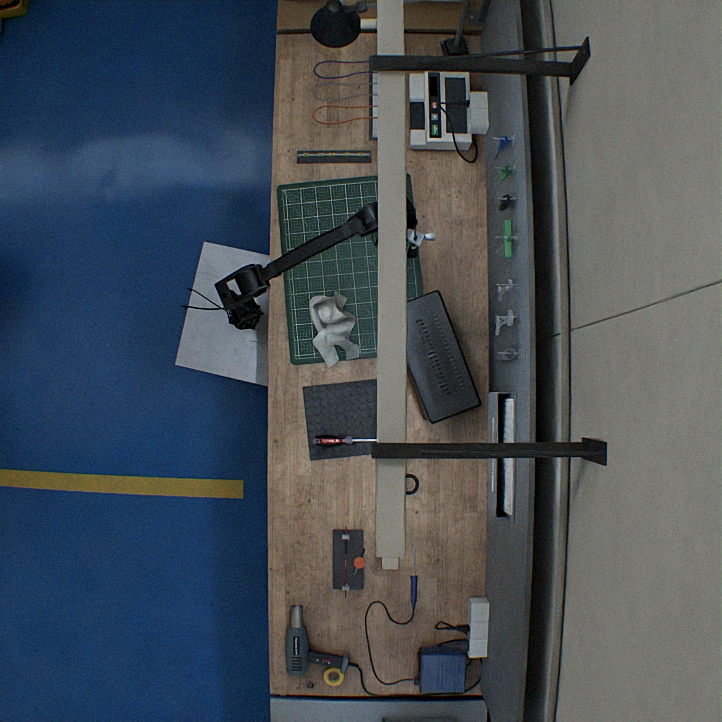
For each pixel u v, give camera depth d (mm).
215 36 3721
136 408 3632
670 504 1130
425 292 2718
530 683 2080
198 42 3722
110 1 3754
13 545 3616
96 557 3600
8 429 3647
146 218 3680
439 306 2404
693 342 1058
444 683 2539
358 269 2726
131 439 3625
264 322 2888
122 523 3605
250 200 3668
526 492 1909
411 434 2693
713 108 943
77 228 3689
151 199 3684
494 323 2470
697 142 1011
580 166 1675
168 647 3567
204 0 3735
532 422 1891
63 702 3565
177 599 3578
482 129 2559
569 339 1799
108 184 3696
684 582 1045
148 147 3699
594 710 1431
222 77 3707
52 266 3683
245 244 3658
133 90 3719
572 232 1767
